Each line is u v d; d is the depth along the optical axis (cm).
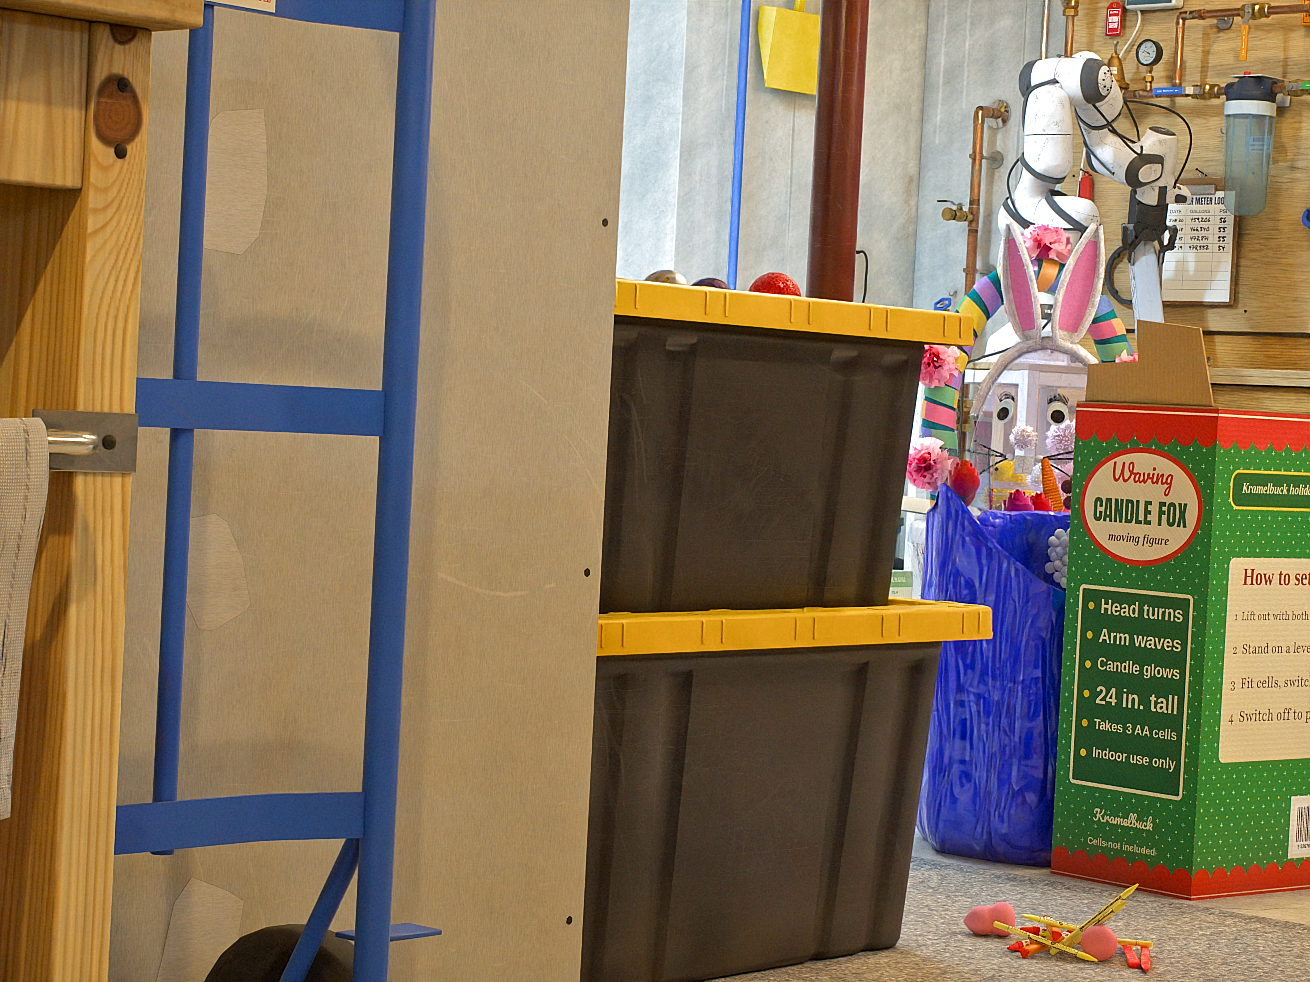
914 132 842.5
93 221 165.3
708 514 321.6
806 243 812.9
